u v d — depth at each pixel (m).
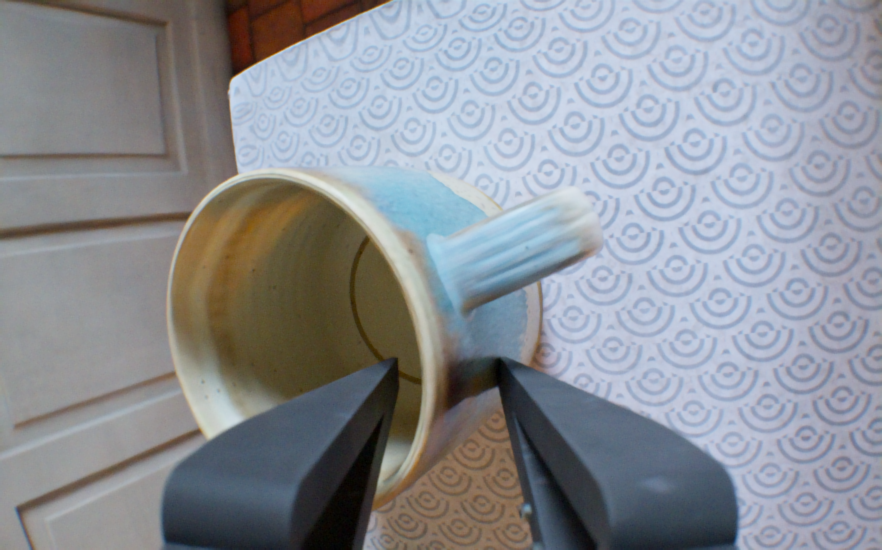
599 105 0.167
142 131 1.040
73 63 0.897
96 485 0.856
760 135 0.146
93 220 0.926
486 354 0.133
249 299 0.176
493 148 0.185
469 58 0.184
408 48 0.194
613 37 0.161
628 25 0.159
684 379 0.166
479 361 0.129
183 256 0.145
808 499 0.151
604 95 0.166
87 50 0.925
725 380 0.160
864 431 0.141
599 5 0.162
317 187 0.117
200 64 1.182
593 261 0.175
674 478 0.069
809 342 0.147
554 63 0.171
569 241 0.116
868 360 0.138
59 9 0.872
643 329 0.170
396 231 0.116
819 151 0.138
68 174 0.892
